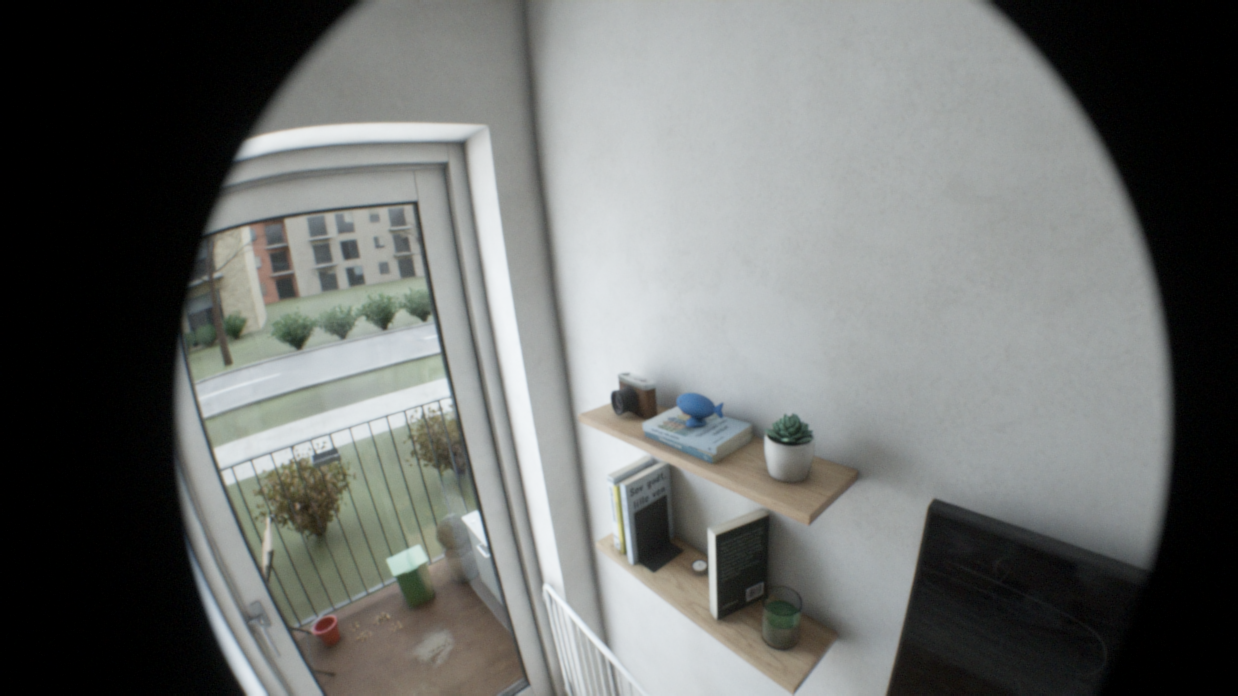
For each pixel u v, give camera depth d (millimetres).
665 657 1468
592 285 1174
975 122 486
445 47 958
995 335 543
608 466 1384
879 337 662
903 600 750
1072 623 487
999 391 557
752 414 891
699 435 841
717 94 739
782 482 730
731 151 755
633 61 851
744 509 985
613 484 1096
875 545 765
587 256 1154
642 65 838
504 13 1029
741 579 931
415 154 1139
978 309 550
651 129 872
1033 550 509
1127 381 439
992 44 436
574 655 1748
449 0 927
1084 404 484
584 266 1177
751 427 875
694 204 849
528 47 1092
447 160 1202
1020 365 530
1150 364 413
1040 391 519
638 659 1634
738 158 749
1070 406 497
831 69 591
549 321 1339
